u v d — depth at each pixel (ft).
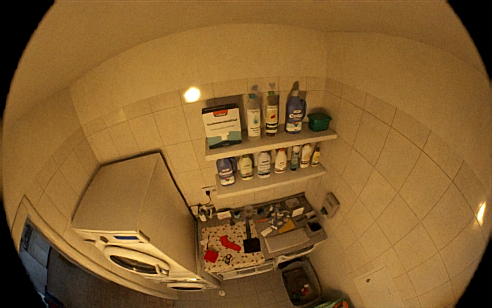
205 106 2.896
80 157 2.115
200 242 4.095
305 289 4.661
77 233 1.405
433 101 0.864
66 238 1.137
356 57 1.958
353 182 2.838
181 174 3.719
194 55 2.262
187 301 4.383
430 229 0.970
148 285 3.185
